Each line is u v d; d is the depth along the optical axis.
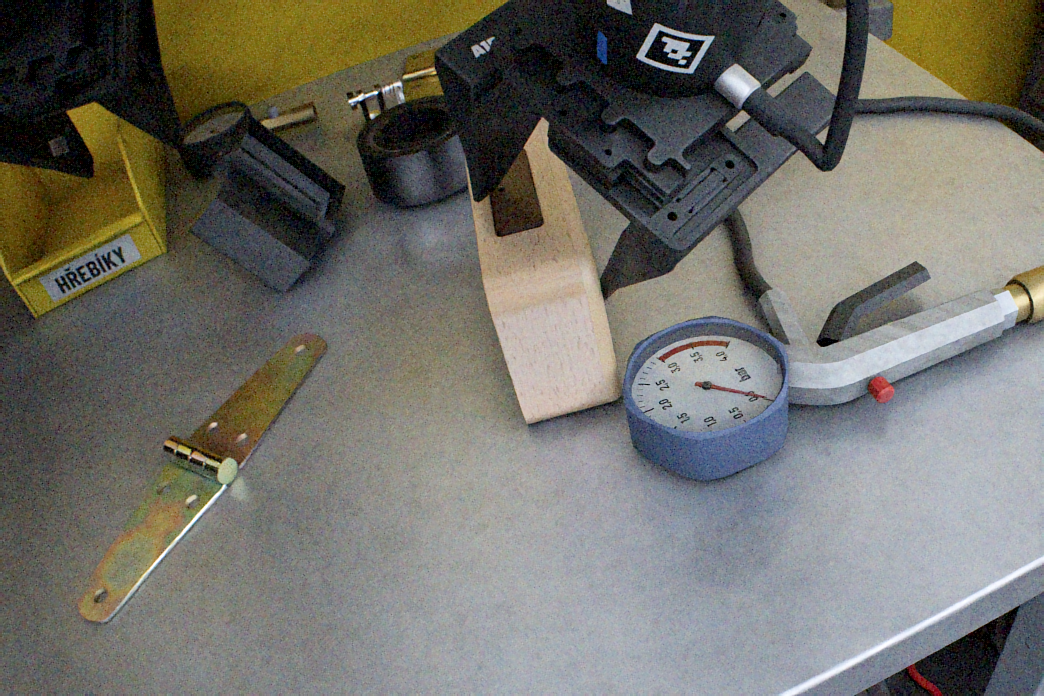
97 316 0.445
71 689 0.295
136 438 0.381
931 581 0.326
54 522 0.349
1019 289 0.398
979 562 0.331
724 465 0.348
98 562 0.335
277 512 0.351
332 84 0.609
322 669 0.305
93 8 0.296
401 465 0.366
